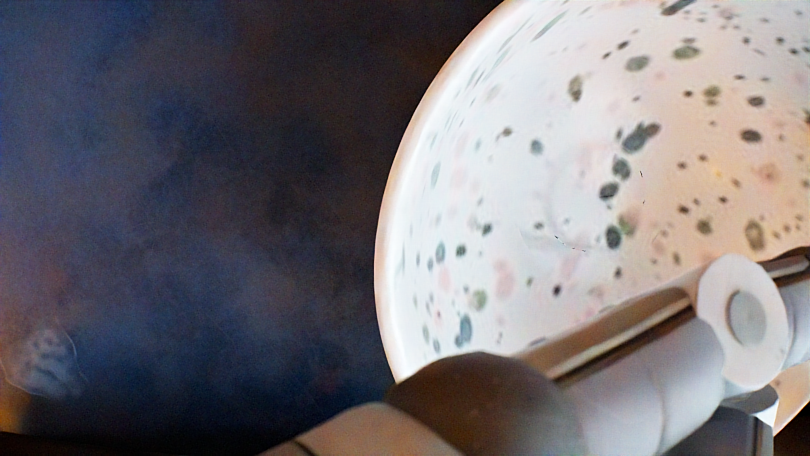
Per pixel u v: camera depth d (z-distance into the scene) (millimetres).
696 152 279
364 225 274
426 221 226
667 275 290
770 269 81
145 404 280
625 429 62
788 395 237
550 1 185
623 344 66
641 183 284
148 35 244
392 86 262
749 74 242
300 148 263
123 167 255
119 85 247
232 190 263
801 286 80
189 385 281
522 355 67
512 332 272
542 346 67
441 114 186
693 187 284
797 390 236
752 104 252
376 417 58
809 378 234
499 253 278
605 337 67
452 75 183
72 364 271
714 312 72
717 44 237
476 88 212
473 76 191
